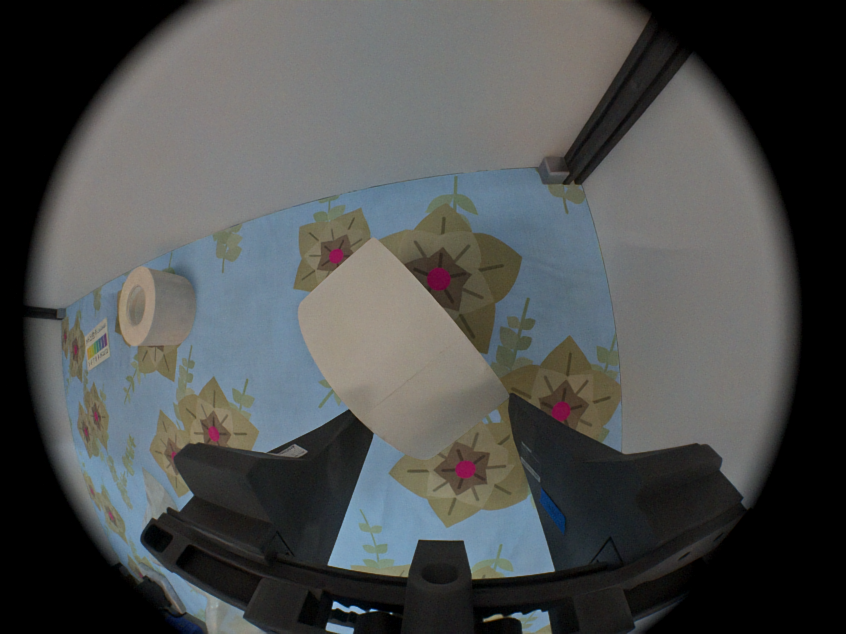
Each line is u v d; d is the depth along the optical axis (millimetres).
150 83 62
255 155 141
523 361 189
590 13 59
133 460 226
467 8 68
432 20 74
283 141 136
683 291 108
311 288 210
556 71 99
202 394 216
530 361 188
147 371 228
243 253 220
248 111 106
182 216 180
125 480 228
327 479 75
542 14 66
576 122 138
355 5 63
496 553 178
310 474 66
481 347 193
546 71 100
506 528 179
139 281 178
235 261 220
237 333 215
